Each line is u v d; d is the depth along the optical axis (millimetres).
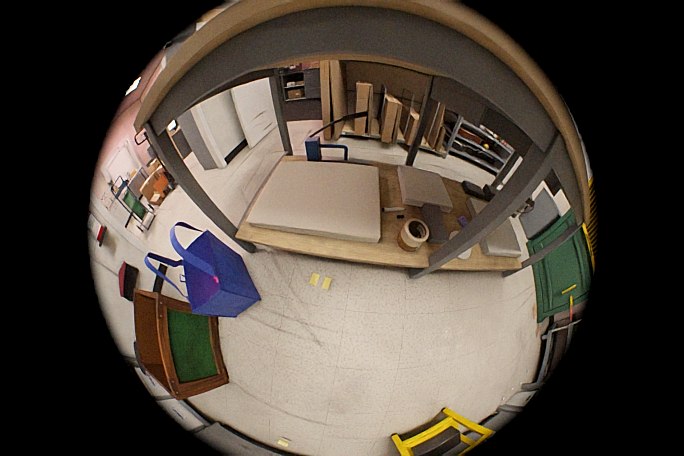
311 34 56
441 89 385
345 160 842
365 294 690
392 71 1066
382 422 273
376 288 706
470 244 339
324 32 55
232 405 232
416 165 1280
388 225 640
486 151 1198
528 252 754
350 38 62
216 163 1219
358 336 580
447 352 483
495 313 542
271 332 566
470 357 425
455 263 541
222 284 397
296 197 659
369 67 1078
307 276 733
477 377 316
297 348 535
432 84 441
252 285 656
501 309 544
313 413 321
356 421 291
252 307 622
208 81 75
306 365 490
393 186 774
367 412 329
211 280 573
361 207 632
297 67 4607
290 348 532
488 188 719
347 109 1609
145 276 367
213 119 860
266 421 224
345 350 542
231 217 920
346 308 653
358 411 337
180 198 1078
